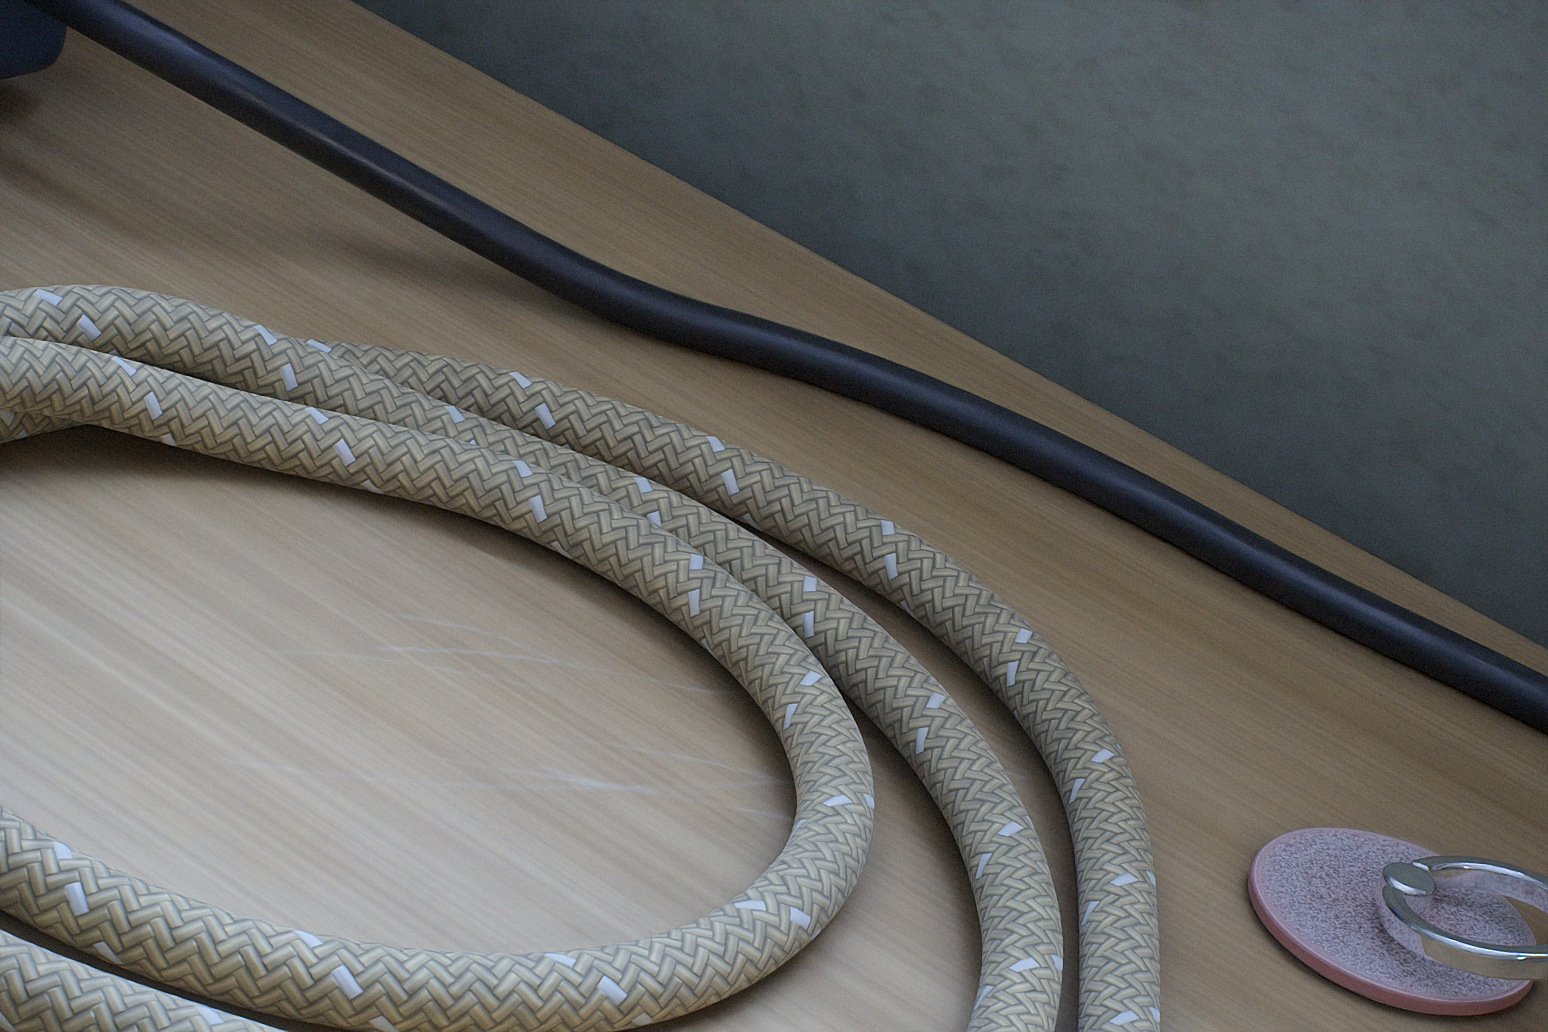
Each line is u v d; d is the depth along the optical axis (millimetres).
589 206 701
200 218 658
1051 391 684
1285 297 682
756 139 734
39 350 566
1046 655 580
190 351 586
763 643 564
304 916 498
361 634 559
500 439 598
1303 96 671
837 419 654
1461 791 601
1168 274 693
